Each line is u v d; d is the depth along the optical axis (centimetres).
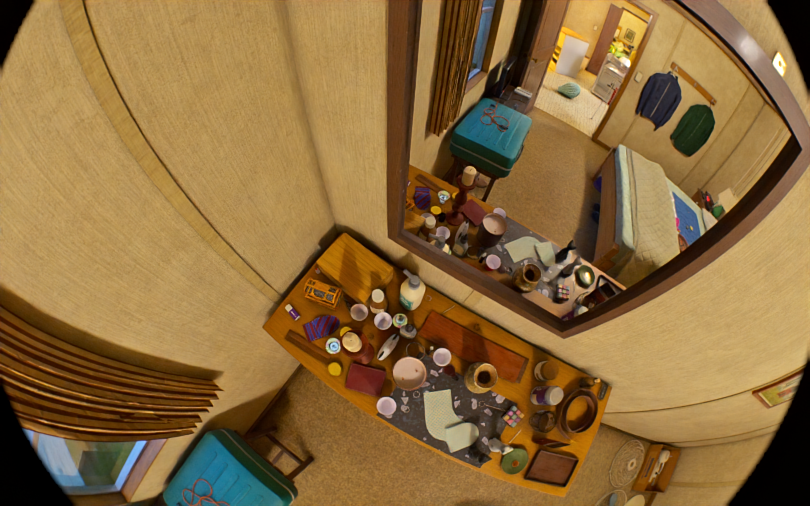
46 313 12.8
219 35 30.2
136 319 36.1
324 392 138.7
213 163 44.2
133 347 35.8
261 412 120.7
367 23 33.7
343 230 103.9
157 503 34.8
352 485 105.0
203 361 62.5
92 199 21.6
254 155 53.4
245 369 88.1
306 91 54.3
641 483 70.5
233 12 29.4
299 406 131.9
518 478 53.8
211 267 55.1
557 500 88.9
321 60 44.7
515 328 80.6
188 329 53.3
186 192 40.9
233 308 69.0
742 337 18.4
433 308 88.3
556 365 70.6
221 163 46.1
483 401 70.6
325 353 77.8
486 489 102.8
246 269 67.4
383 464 114.8
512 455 58.9
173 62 25.8
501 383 73.8
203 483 50.1
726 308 21.5
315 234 94.5
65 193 16.0
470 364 77.7
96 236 23.9
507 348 80.1
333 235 107.3
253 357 90.6
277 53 43.3
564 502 86.4
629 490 74.8
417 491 104.2
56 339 14.1
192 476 50.4
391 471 112.2
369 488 104.6
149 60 21.7
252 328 82.6
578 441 58.4
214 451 60.8
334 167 72.4
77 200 18.7
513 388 72.6
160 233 38.1
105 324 27.7
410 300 77.7
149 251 36.6
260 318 85.0
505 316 78.4
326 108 55.2
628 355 52.2
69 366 15.1
